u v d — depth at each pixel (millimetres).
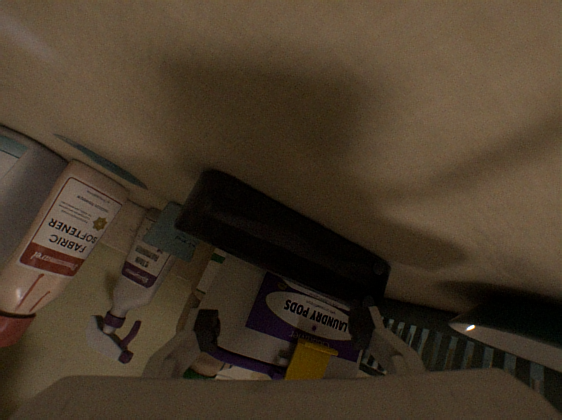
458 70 52
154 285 445
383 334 131
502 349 210
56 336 470
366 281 191
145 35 79
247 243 164
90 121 178
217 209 160
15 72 148
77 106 160
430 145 76
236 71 80
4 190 326
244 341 244
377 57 58
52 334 467
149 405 93
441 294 232
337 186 125
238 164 147
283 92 81
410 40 51
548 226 85
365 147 90
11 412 437
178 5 64
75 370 480
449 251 139
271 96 85
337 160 105
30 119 244
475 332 210
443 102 61
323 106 80
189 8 64
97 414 90
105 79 114
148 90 110
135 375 528
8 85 176
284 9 55
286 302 271
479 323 153
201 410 92
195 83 93
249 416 91
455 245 129
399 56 55
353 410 92
